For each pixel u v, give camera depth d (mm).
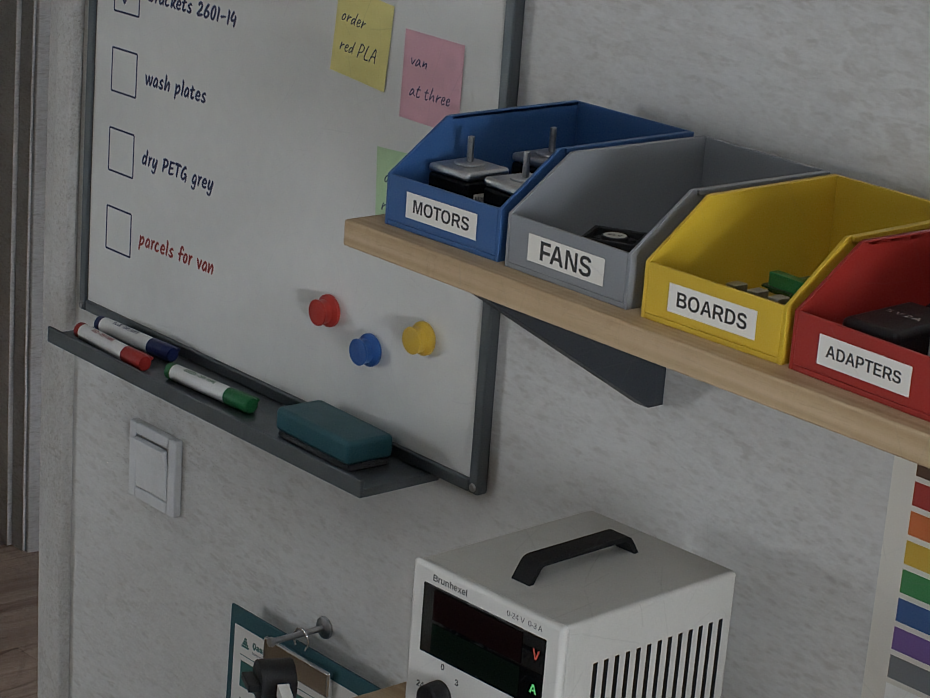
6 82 4760
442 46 1967
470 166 1706
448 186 1705
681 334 1502
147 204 2333
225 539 2331
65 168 2431
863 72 1651
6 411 4922
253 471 2278
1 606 4704
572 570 1708
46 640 2603
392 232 1694
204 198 2258
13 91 4721
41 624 2610
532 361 1955
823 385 1421
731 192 1560
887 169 1648
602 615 1635
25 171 4751
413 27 1993
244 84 2184
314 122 2113
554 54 1883
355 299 2104
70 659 2597
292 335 2182
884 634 1706
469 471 2020
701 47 1763
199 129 2248
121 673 2519
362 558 2167
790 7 1693
